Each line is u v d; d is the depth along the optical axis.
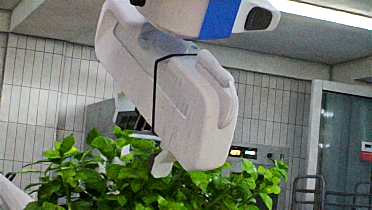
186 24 0.660
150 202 0.780
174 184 0.783
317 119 6.884
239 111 7.269
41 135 6.493
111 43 0.773
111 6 0.752
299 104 7.514
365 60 7.086
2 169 6.348
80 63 6.740
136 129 5.892
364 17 5.595
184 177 0.785
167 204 0.721
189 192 0.839
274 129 7.392
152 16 0.666
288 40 6.699
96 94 6.772
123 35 0.759
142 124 5.886
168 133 0.696
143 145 0.747
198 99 0.657
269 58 7.350
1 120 6.376
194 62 0.690
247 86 7.320
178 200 0.813
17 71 6.458
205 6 0.653
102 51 0.789
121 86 0.762
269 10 0.709
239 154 6.349
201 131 0.657
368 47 6.656
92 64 6.779
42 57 6.546
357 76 7.174
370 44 6.531
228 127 0.668
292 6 5.370
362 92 7.086
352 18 5.549
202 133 0.657
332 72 7.579
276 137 7.393
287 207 7.382
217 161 0.681
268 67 7.339
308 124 7.535
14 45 6.464
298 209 7.425
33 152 6.457
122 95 0.787
